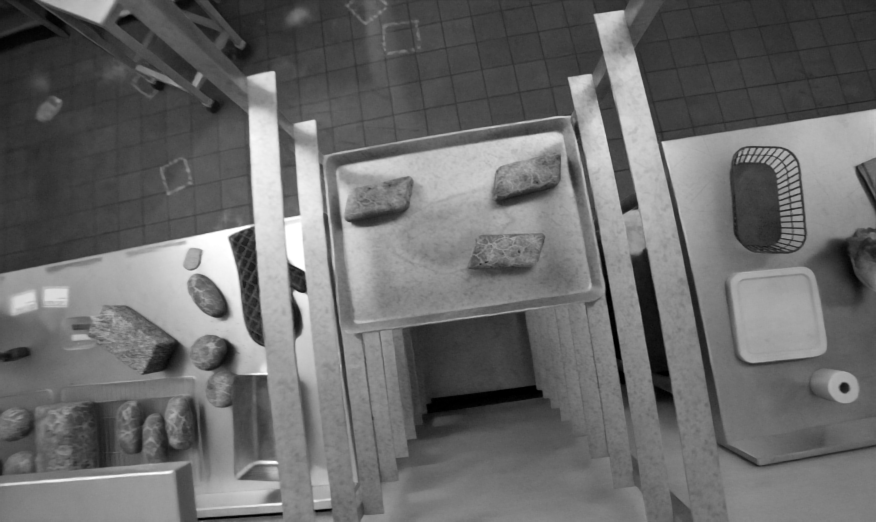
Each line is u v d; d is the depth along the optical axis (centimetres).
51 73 218.2
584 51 189.1
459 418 146.8
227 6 211.3
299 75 201.6
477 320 163.6
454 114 191.3
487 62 192.9
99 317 93.5
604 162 58.3
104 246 201.1
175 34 37.2
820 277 84.5
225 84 46.5
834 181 86.6
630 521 64.0
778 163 88.3
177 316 99.5
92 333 93.2
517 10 194.9
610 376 68.0
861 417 80.3
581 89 59.9
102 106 211.6
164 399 97.3
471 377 161.2
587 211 69.4
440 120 191.6
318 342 59.1
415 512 79.6
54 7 139.2
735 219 85.5
